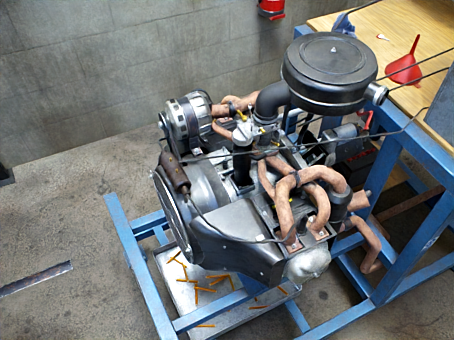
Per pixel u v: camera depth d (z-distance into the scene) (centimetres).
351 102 93.8
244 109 118.6
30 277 187.0
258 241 99.7
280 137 116.9
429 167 106.8
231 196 111.1
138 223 145.6
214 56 237.0
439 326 182.2
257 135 102.5
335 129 111.4
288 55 95.2
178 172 99.7
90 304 181.1
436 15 145.1
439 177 105.0
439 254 204.8
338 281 193.3
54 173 225.1
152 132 247.8
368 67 93.3
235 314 156.3
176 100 105.5
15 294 182.4
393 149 118.7
